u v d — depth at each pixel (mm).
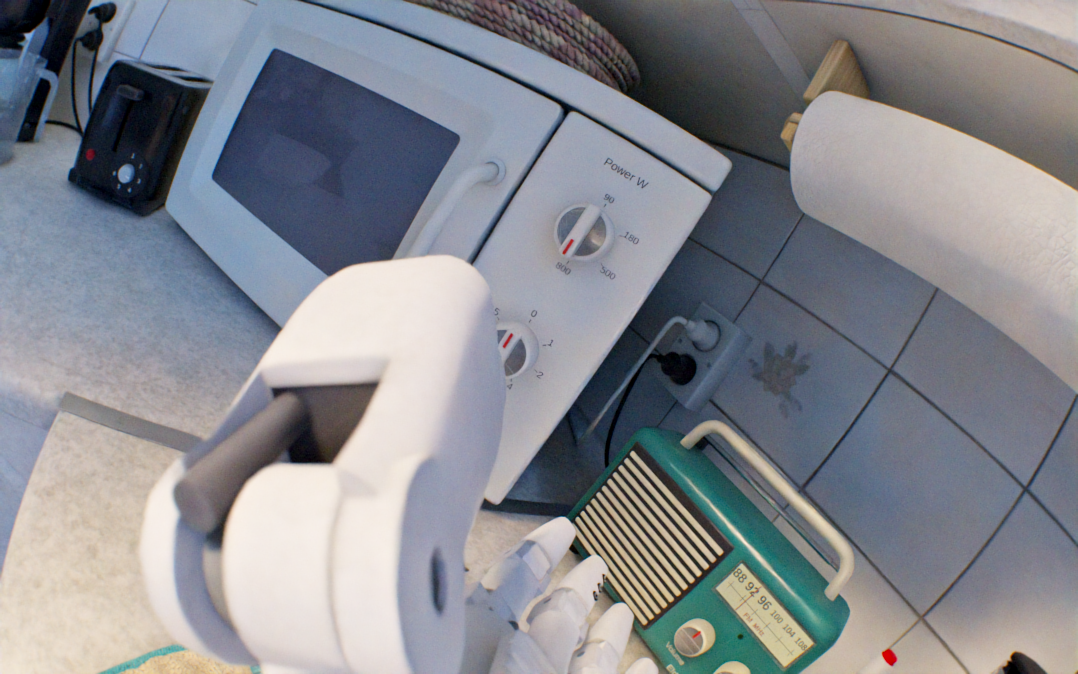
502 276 338
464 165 333
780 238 536
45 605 91
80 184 337
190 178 401
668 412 602
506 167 323
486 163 326
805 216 513
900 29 175
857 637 324
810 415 451
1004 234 131
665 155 298
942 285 186
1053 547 193
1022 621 190
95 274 280
